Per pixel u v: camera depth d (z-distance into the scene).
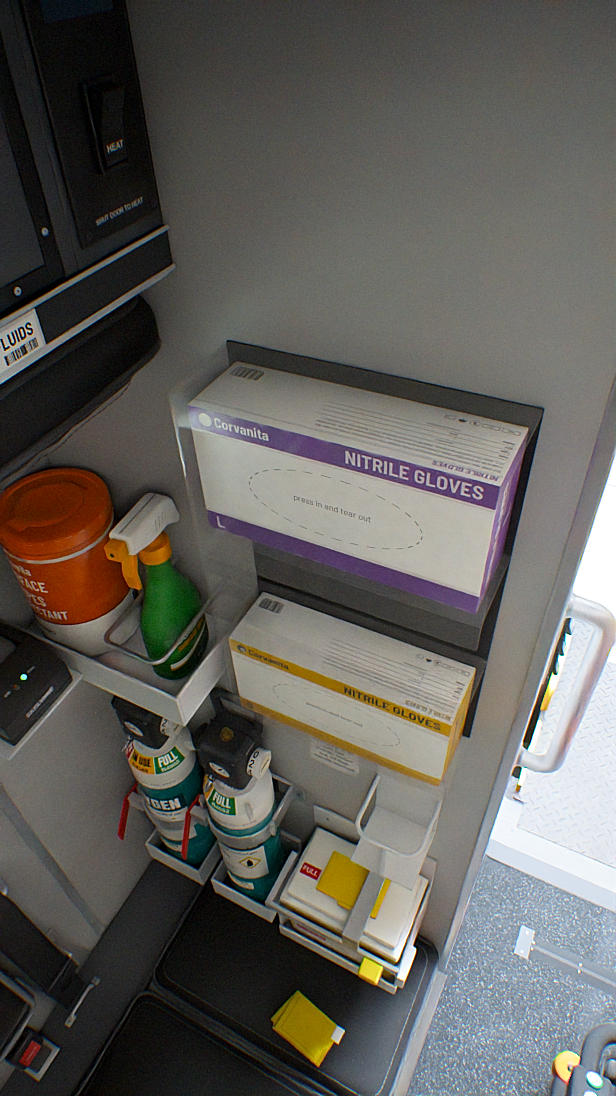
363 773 0.937
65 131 0.413
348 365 0.528
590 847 1.770
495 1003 1.529
